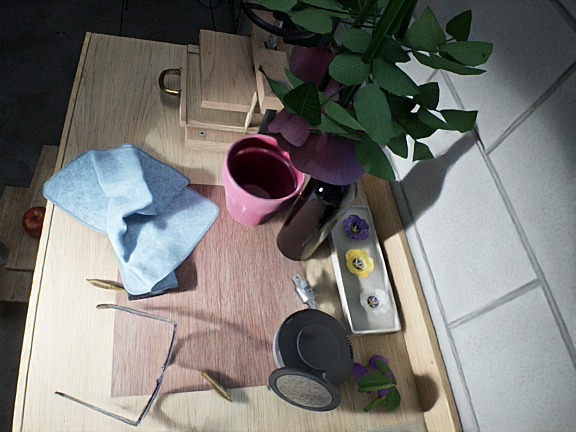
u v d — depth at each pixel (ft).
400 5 0.693
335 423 1.988
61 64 6.491
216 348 2.013
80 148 2.388
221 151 2.686
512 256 1.733
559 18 1.525
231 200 2.256
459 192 2.072
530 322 1.620
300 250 2.290
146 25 7.642
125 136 2.534
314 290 2.359
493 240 1.841
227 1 8.895
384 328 2.317
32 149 5.510
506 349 1.727
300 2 0.768
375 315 2.295
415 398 2.183
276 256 2.400
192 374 1.912
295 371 1.768
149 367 1.869
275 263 2.373
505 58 1.799
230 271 2.260
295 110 0.657
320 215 1.989
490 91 1.887
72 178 2.260
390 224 2.568
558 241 1.521
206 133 2.618
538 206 1.617
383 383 2.088
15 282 3.796
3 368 4.033
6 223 4.067
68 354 1.791
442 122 0.873
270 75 2.431
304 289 2.240
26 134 5.604
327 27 0.757
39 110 5.886
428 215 2.305
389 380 2.101
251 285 2.253
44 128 5.749
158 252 2.150
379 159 0.804
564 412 1.431
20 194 4.281
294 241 2.244
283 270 2.364
